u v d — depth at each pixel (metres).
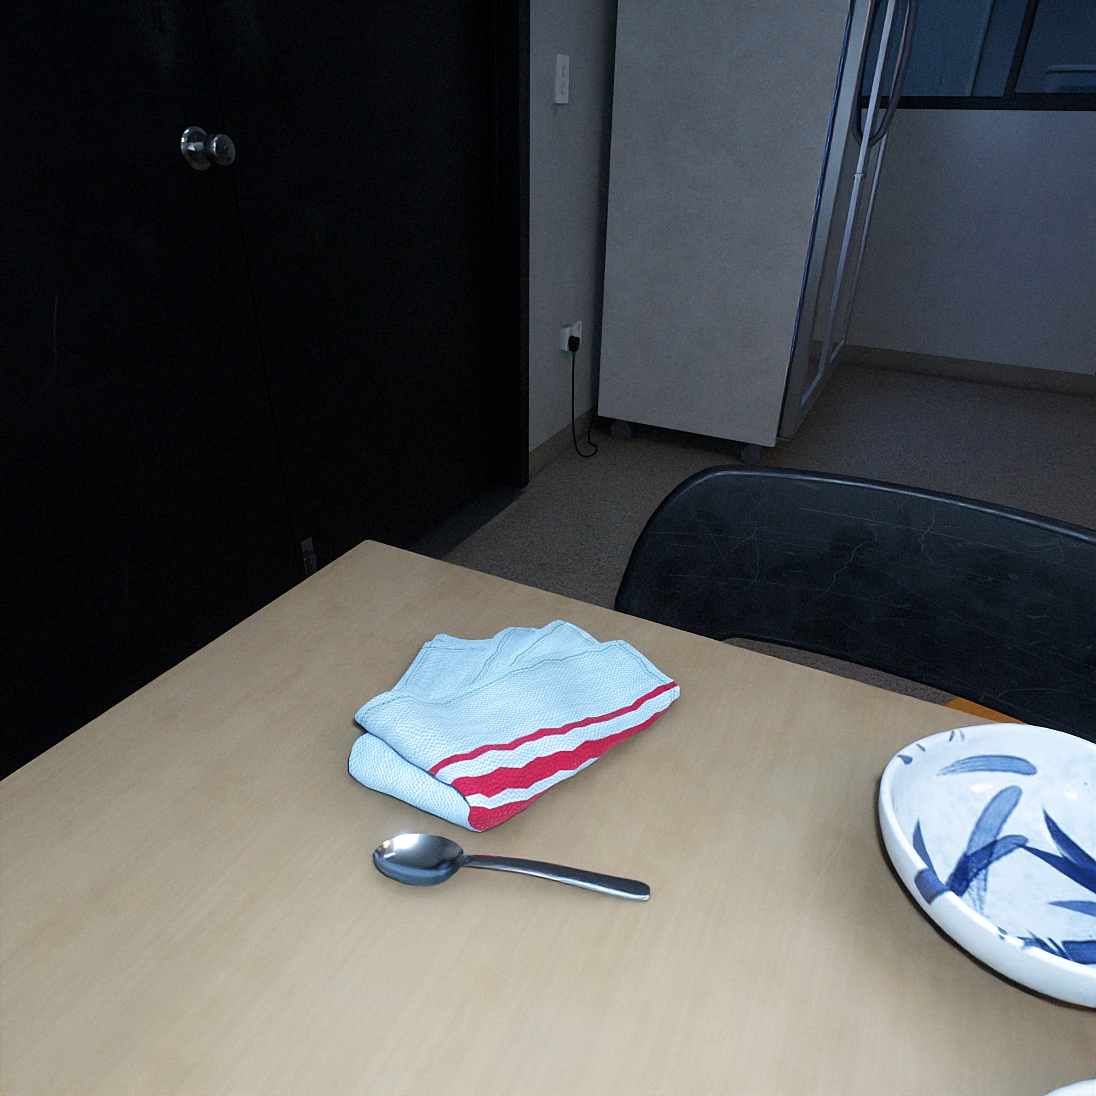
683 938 0.349
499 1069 0.301
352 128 1.573
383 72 1.615
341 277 1.645
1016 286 3.341
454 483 2.264
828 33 2.014
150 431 1.318
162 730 0.461
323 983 0.329
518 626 0.560
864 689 0.503
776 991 0.329
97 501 1.260
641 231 2.452
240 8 1.284
